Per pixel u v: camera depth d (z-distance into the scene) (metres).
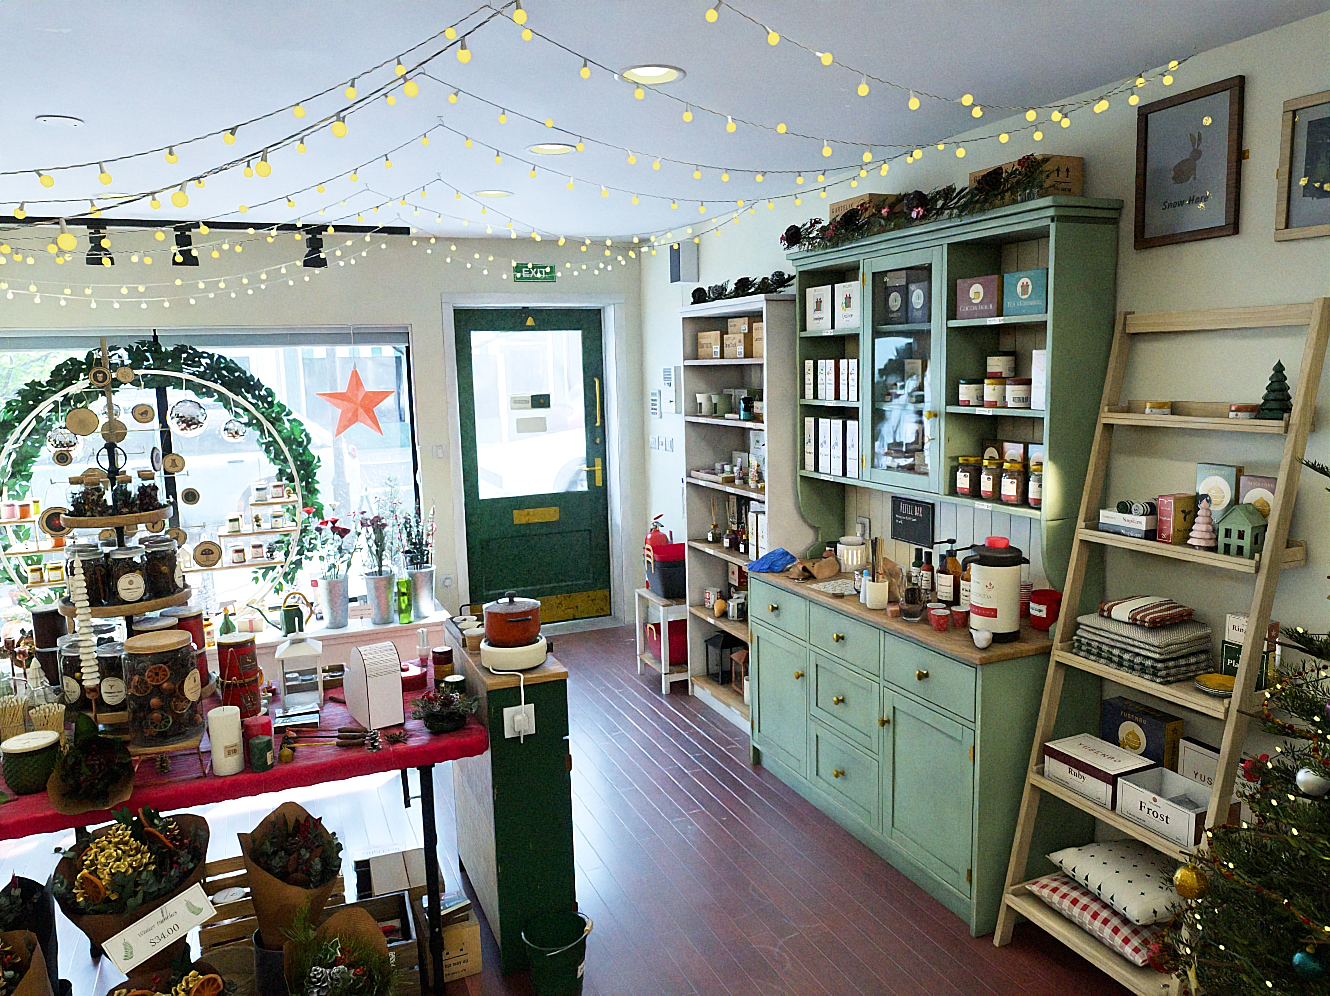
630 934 2.869
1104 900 2.496
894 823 3.148
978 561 2.785
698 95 2.731
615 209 4.708
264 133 3.031
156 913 1.883
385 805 3.761
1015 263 3.055
